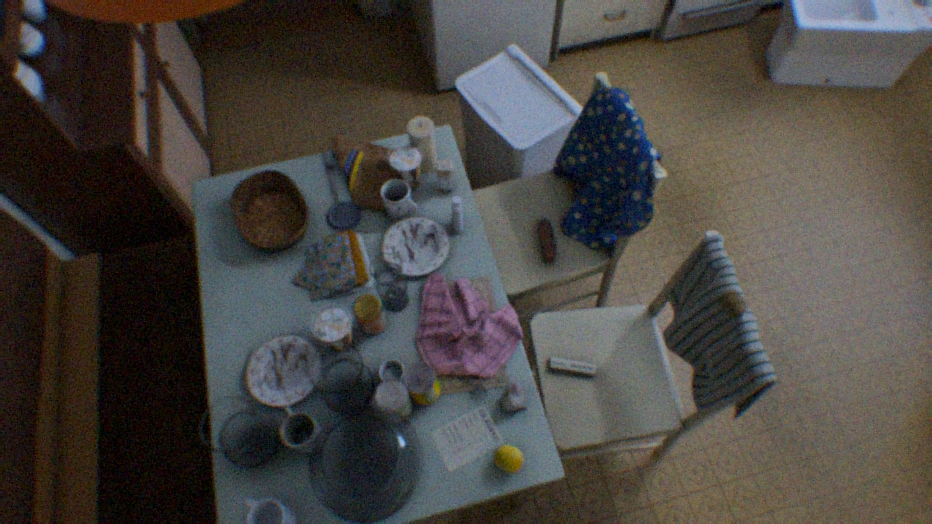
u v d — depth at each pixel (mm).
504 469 1436
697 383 1720
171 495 1739
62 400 1868
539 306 2486
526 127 2192
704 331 1643
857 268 2542
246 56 3148
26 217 1971
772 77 3014
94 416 1844
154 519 1710
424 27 2852
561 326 1953
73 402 1864
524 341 2418
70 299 2023
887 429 2241
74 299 2023
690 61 3085
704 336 1652
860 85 2982
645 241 2616
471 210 1815
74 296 2028
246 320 1665
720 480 2169
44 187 1886
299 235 1708
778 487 2156
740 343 1467
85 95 1899
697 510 2125
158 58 2301
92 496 1739
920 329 2416
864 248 2584
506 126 2195
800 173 2764
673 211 2682
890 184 2730
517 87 2279
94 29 2031
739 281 2523
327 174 1883
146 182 1983
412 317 1662
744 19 3120
